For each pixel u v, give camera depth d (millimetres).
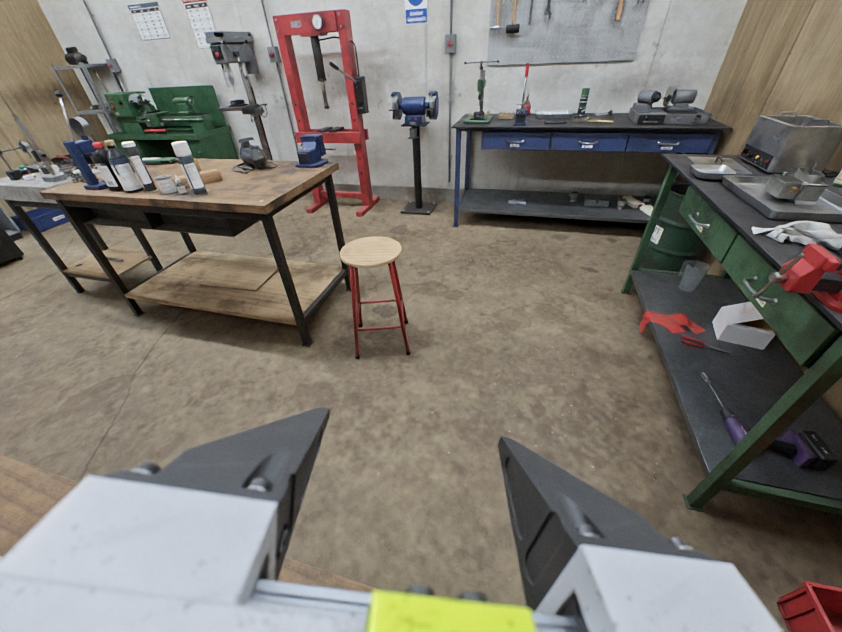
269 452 102
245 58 3430
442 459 1510
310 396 1822
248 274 2464
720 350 1675
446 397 1776
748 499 1320
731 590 82
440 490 1404
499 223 3461
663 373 1835
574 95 3060
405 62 3260
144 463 85
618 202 3105
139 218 2012
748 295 1129
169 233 3652
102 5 3690
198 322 2382
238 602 63
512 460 134
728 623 75
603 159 3297
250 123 4052
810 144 1466
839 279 791
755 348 1687
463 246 3100
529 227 3355
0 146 3743
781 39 2042
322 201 4068
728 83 2554
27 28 3808
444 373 1907
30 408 1840
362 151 3538
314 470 1496
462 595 63
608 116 2923
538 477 119
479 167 3652
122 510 71
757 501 1312
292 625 59
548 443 1547
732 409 1421
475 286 2579
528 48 2938
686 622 74
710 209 1427
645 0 2578
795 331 926
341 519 1334
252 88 3606
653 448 1504
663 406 1672
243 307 2166
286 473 94
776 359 1624
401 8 3021
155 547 66
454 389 1815
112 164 1703
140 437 1667
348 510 1359
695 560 87
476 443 1563
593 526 98
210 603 60
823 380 854
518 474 127
